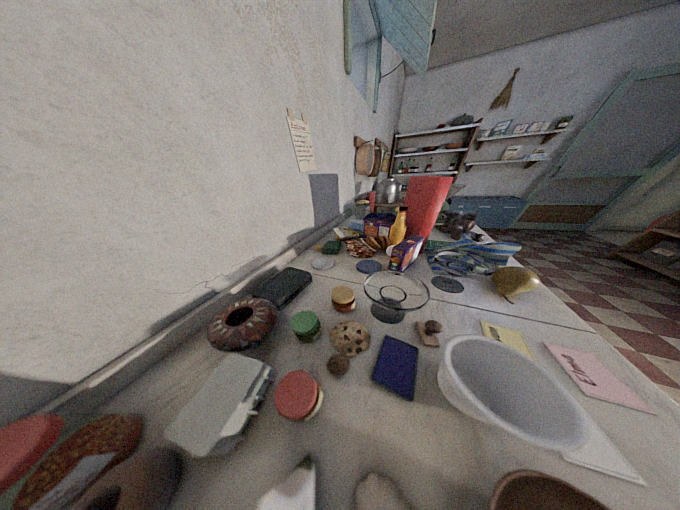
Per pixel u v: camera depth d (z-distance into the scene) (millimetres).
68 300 198
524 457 170
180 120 253
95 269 212
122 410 225
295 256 607
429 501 150
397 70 1561
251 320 280
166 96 234
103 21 179
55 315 193
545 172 2098
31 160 162
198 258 322
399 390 220
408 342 289
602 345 265
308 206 650
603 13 1303
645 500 145
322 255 618
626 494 148
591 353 254
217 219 338
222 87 294
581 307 1119
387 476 164
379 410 209
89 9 171
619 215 2109
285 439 191
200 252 323
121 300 239
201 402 189
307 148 557
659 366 784
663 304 1101
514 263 493
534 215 2295
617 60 1469
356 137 915
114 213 215
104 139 196
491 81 1791
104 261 217
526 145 2005
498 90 1813
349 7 568
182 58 240
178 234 284
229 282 398
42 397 197
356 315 350
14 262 165
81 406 213
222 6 269
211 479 169
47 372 196
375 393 226
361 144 1008
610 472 157
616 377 224
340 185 905
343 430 195
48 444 139
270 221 478
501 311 337
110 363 240
